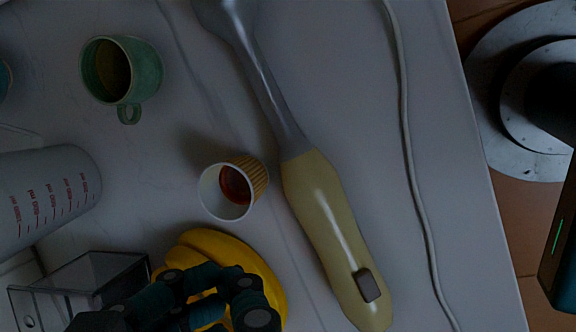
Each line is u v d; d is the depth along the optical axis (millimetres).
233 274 237
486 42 1072
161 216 506
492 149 1136
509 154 1125
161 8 432
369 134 393
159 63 421
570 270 453
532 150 1027
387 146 390
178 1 424
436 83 362
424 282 414
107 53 435
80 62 404
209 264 232
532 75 979
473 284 397
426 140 377
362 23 369
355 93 388
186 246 469
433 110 368
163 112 465
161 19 436
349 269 383
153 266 532
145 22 443
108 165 513
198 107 448
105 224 541
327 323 465
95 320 114
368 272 377
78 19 471
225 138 447
